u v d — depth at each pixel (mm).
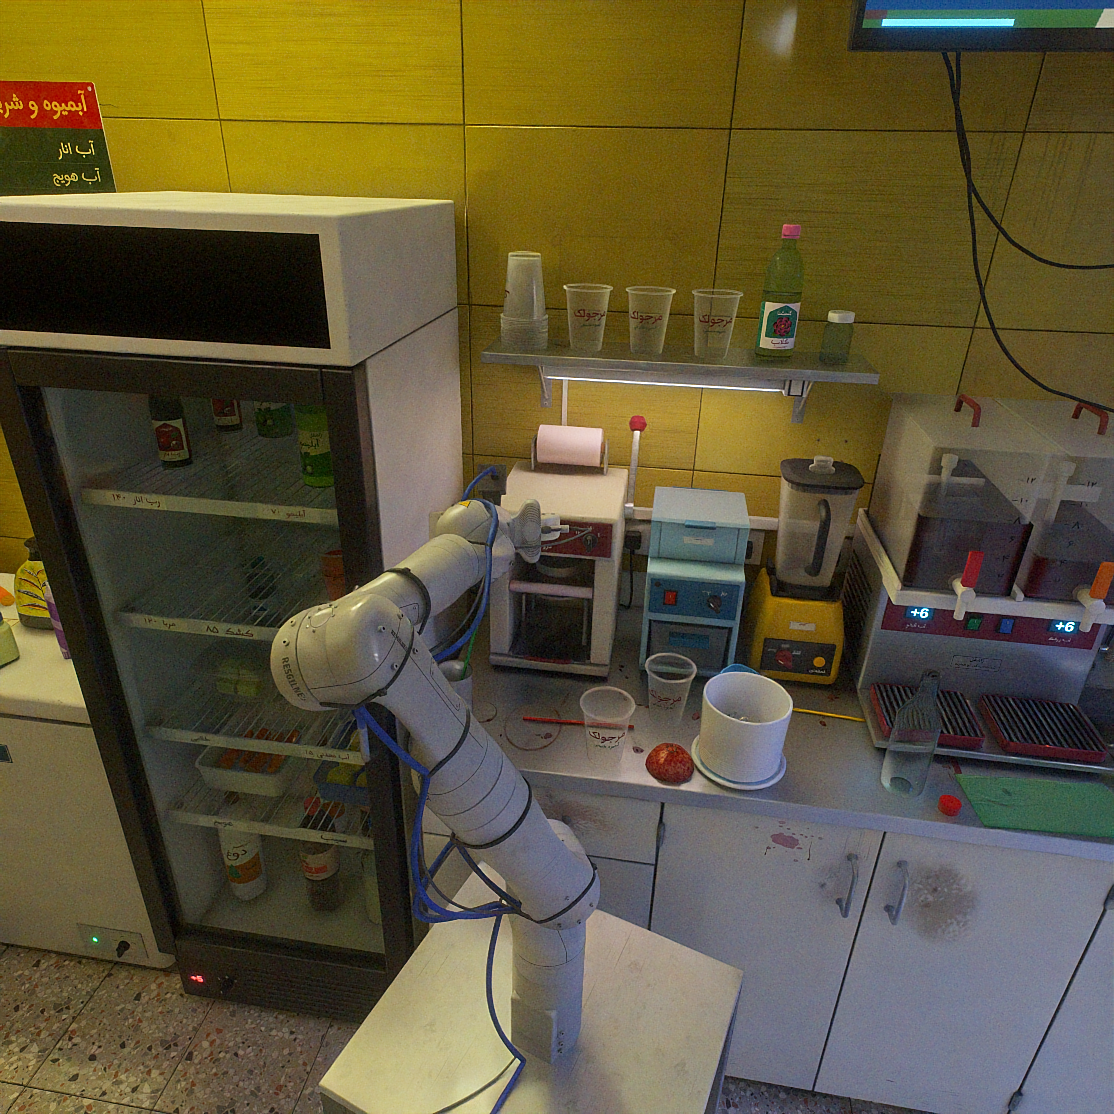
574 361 1488
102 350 1162
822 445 1653
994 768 1392
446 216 1484
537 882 841
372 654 633
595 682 1599
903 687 1524
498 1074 991
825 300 1529
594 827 1430
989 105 1355
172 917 1759
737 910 1464
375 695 642
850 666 1628
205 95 1545
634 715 1505
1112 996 1409
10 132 1633
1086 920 1343
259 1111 1697
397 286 1259
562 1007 976
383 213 1174
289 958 1737
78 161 1637
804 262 1506
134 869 1685
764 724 1272
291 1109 1702
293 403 1151
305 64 1493
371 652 632
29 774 1708
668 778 1341
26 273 1127
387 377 1250
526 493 1555
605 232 1538
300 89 1513
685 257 1535
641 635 1595
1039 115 1349
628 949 1157
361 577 1265
